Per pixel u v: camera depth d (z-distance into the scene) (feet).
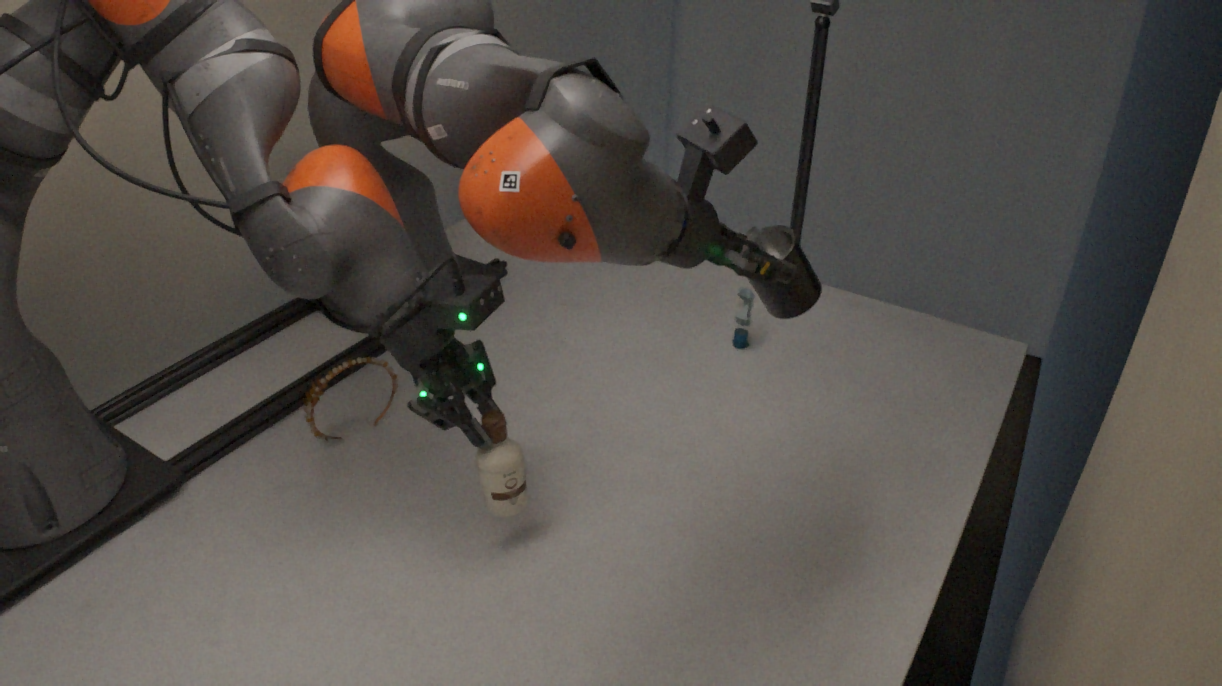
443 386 3.154
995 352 4.905
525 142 2.334
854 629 3.199
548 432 4.198
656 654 3.094
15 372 3.018
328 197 2.834
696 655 3.093
